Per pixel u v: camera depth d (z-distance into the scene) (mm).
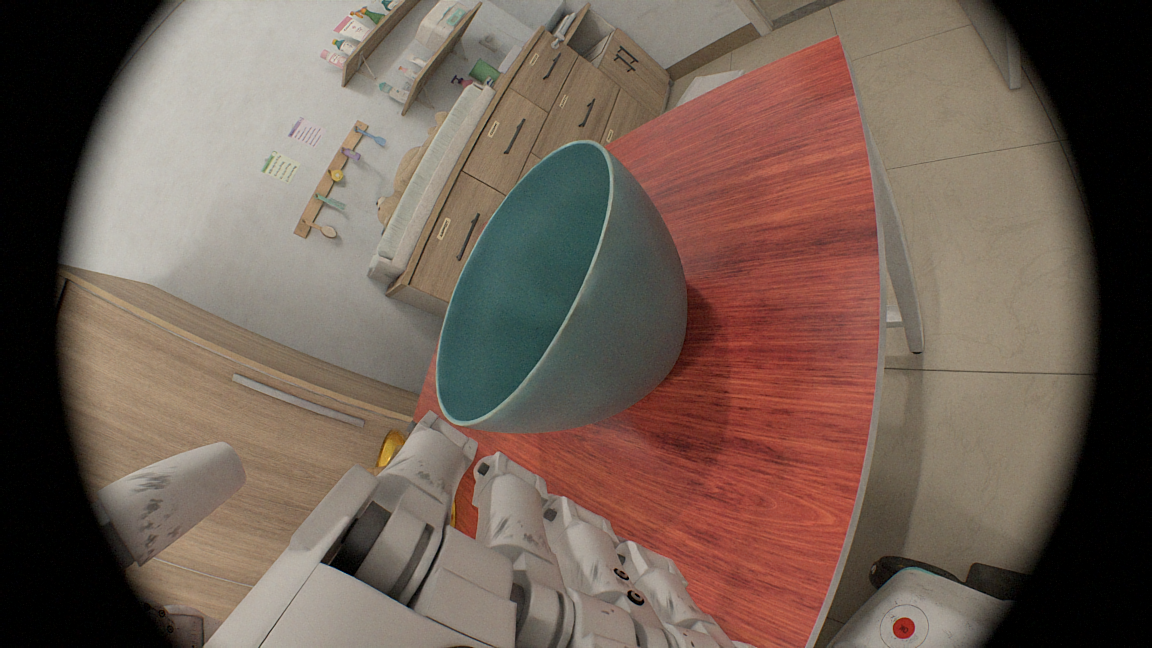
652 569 73
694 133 322
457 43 1583
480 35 1656
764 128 251
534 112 1300
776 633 121
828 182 193
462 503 410
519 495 71
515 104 1252
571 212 281
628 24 1658
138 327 475
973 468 446
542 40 1319
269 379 677
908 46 774
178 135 854
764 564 145
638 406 258
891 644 250
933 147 685
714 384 215
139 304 497
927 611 239
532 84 1294
